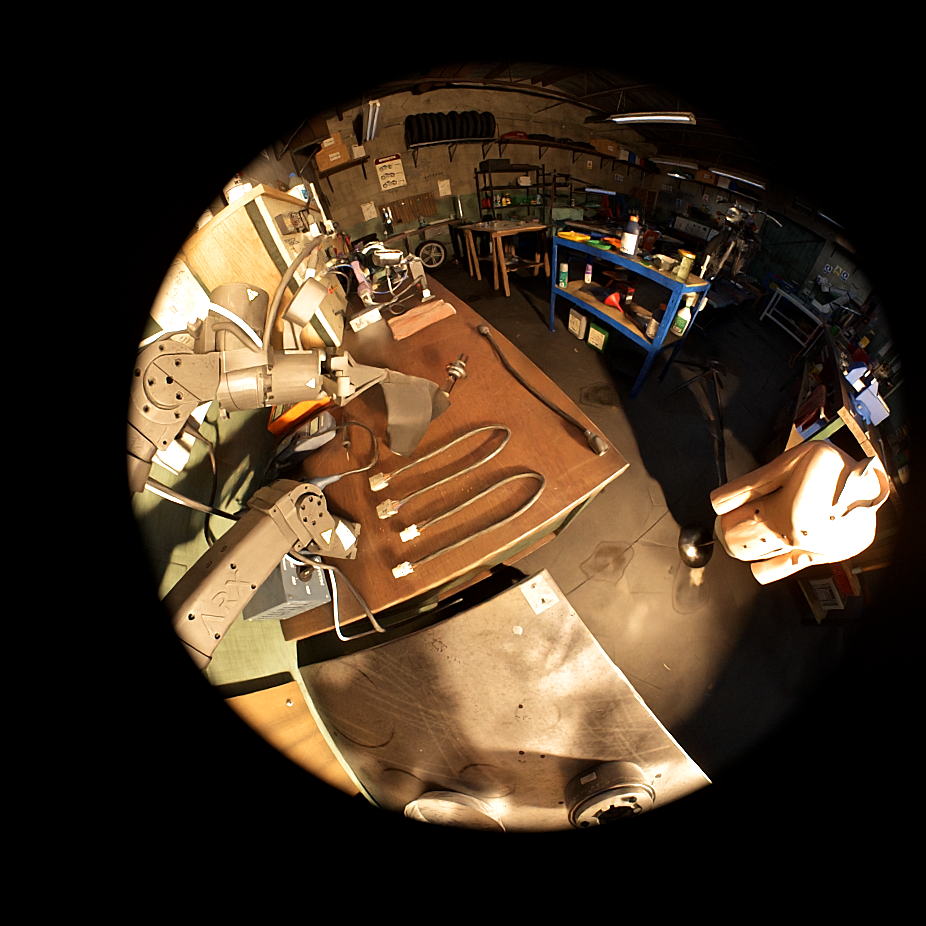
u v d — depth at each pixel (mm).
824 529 256
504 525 272
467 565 248
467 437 339
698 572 868
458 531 269
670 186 2940
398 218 2386
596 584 916
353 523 264
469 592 927
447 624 217
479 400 375
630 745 108
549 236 3503
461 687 173
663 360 1679
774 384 1560
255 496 144
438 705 156
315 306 139
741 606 712
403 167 1698
